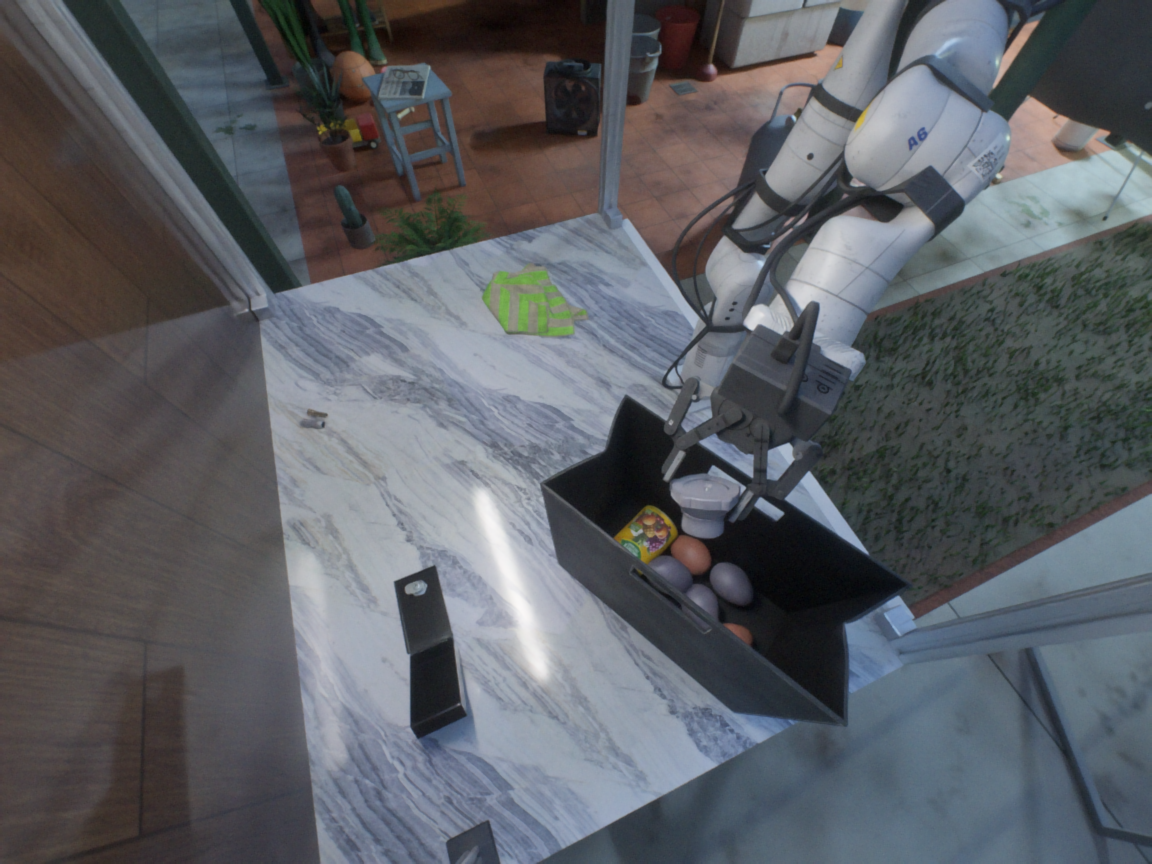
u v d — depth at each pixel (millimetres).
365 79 2170
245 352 971
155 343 678
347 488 903
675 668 759
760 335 308
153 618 504
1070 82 1014
